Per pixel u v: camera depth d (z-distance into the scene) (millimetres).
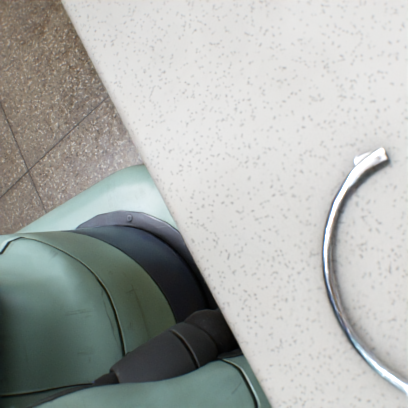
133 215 355
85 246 279
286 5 137
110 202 367
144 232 341
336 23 130
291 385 136
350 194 129
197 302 314
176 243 338
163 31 156
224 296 146
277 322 138
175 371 175
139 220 353
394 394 123
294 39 136
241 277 144
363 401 127
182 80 153
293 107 136
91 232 311
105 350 245
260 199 141
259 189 141
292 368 136
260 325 141
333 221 128
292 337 136
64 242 273
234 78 145
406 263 122
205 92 149
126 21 163
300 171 135
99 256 274
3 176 1581
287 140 137
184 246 335
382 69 125
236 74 144
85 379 243
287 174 137
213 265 148
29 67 1527
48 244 262
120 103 165
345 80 129
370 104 126
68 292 242
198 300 316
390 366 124
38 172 1503
